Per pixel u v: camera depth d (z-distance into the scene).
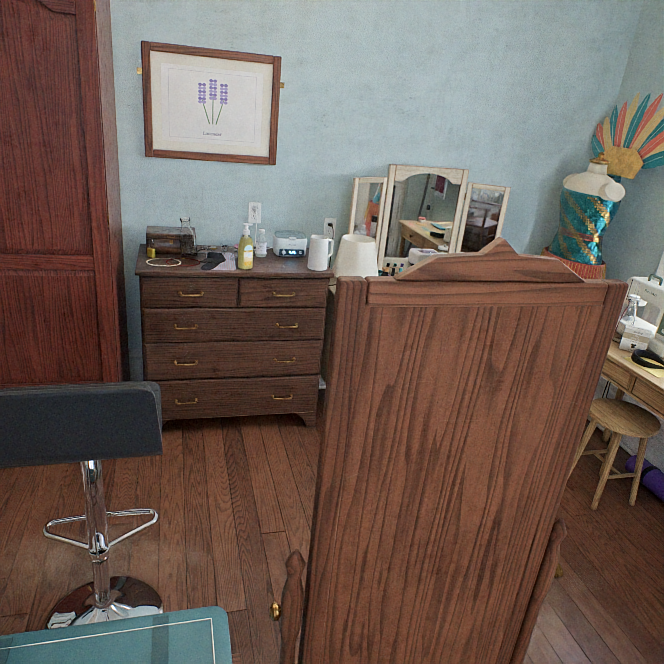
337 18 2.786
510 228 3.507
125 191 2.866
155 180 2.880
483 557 1.075
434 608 1.101
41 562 2.145
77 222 2.287
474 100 3.123
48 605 1.978
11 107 2.071
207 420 3.142
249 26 2.705
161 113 2.751
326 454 0.880
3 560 2.138
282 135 2.946
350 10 2.786
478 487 0.995
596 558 2.439
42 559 2.159
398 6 2.833
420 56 2.957
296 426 3.170
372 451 0.903
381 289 0.786
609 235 3.406
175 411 2.900
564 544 2.500
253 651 1.891
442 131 3.149
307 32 2.778
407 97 3.026
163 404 2.867
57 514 2.381
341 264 2.868
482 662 1.215
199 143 2.849
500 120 3.207
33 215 2.236
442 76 3.027
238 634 1.943
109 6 2.486
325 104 2.936
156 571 2.157
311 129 2.970
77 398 1.369
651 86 3.090
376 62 2.915
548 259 0.841
